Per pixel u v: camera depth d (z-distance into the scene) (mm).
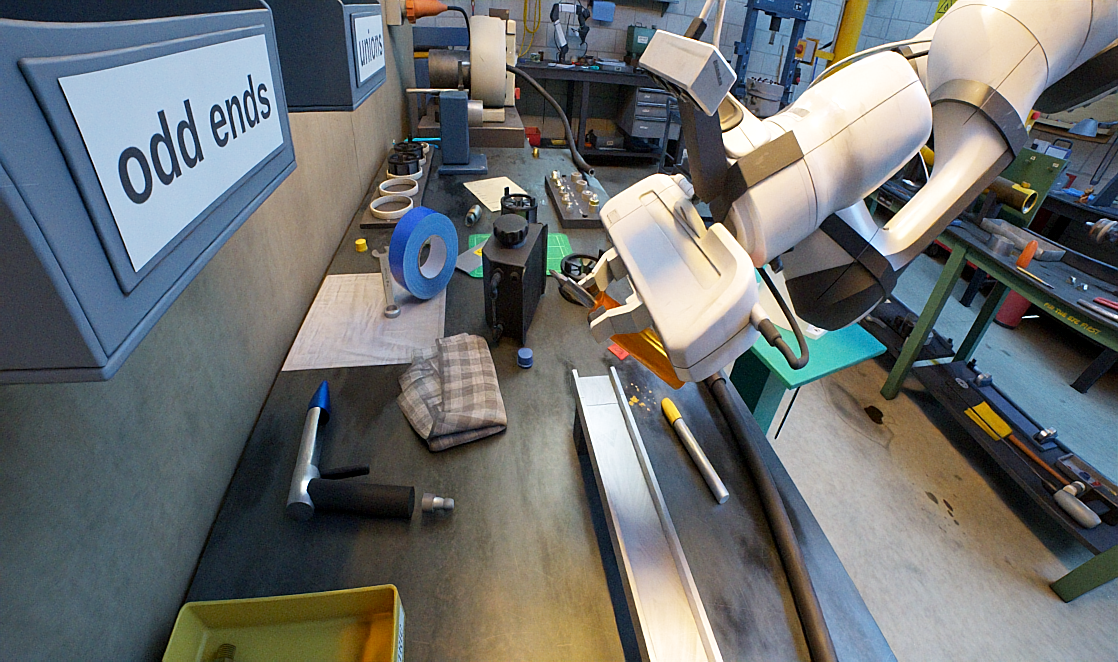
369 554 401
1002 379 2283
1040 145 2915
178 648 284
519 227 626
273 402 535
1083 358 2562
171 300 102
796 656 352
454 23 3910
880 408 2014
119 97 79
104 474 277
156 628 314
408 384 570
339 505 417
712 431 559
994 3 286
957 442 1853
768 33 4427
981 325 1945
